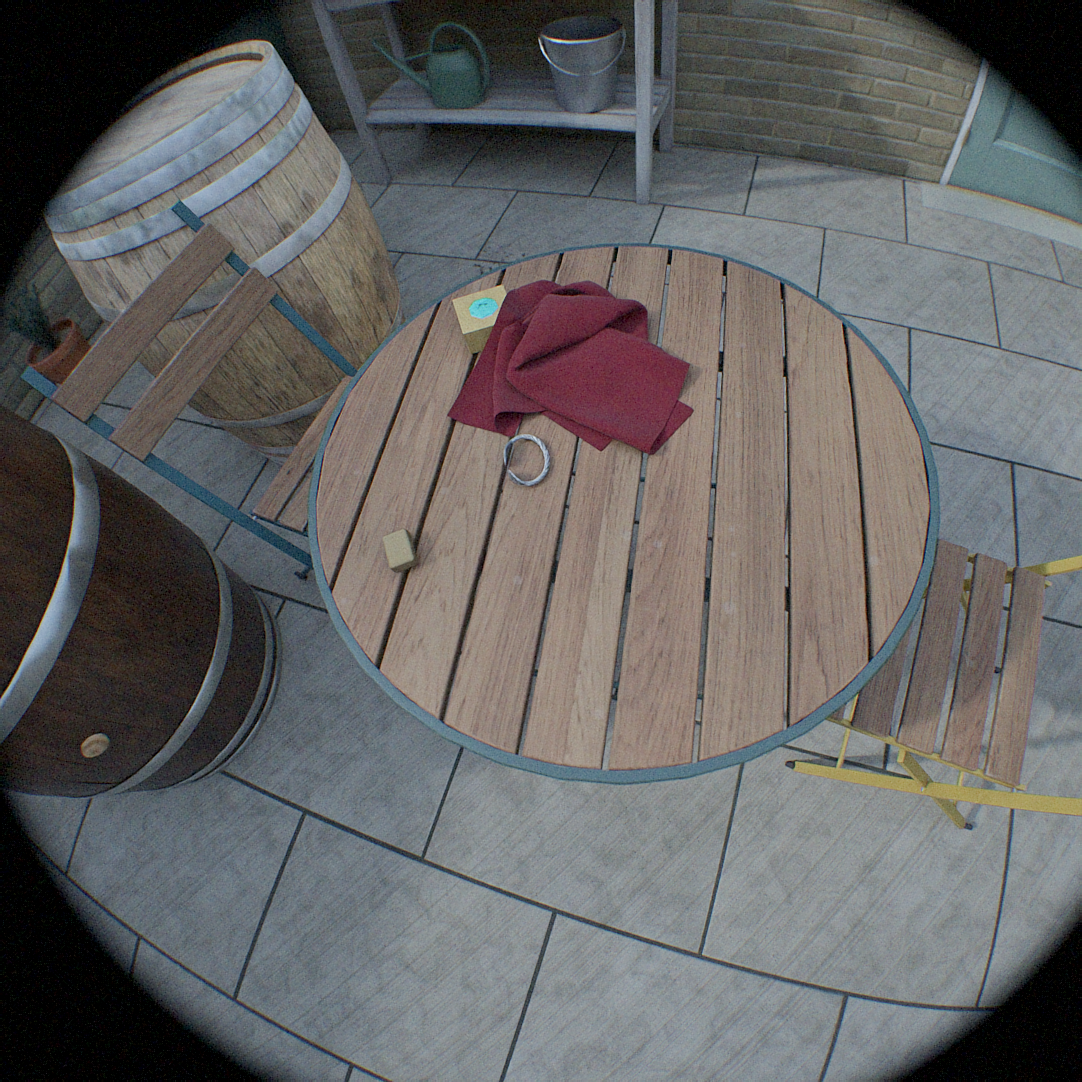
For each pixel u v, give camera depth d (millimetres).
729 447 653
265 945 1060
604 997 988
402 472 676
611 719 1226
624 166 2160
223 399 1218
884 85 1744
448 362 750
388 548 610
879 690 774
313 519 659
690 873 1078
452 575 609
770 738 510
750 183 2053
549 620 577
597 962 1018
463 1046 961
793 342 718
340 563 635
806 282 1780
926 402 1532
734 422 668
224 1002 1003
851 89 1802
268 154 915
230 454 1657
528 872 1102
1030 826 1040
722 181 2068
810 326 728
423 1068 942
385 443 709
